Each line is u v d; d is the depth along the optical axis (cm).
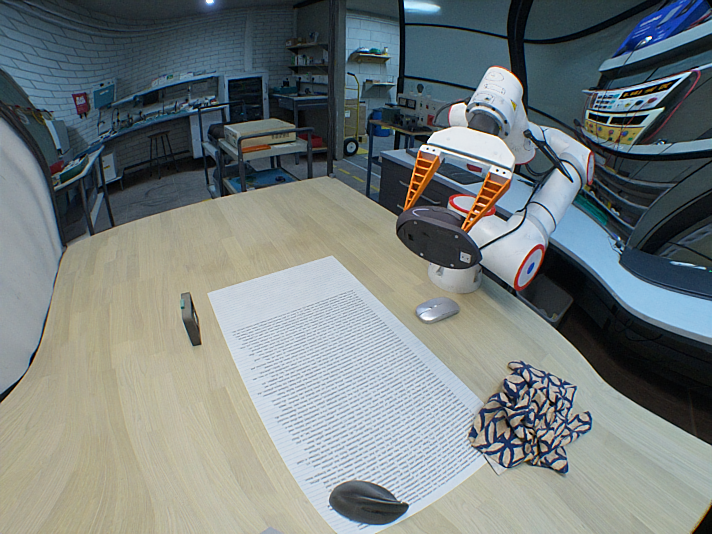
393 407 52.6
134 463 36.6
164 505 31.2
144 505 30.4
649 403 106.5
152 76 321.8
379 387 56.1
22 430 37.4
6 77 152.1
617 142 90.8
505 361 59.9
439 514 33.7
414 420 50.2
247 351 62.2
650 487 33.1
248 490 38.5
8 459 34.5
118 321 66.0
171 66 329.9
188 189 330.7
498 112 39.6
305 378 57.5
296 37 394.2
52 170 166.6
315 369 59.3
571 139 64.0
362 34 442.4
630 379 117.1
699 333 62.0
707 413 106.2
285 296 76.4
